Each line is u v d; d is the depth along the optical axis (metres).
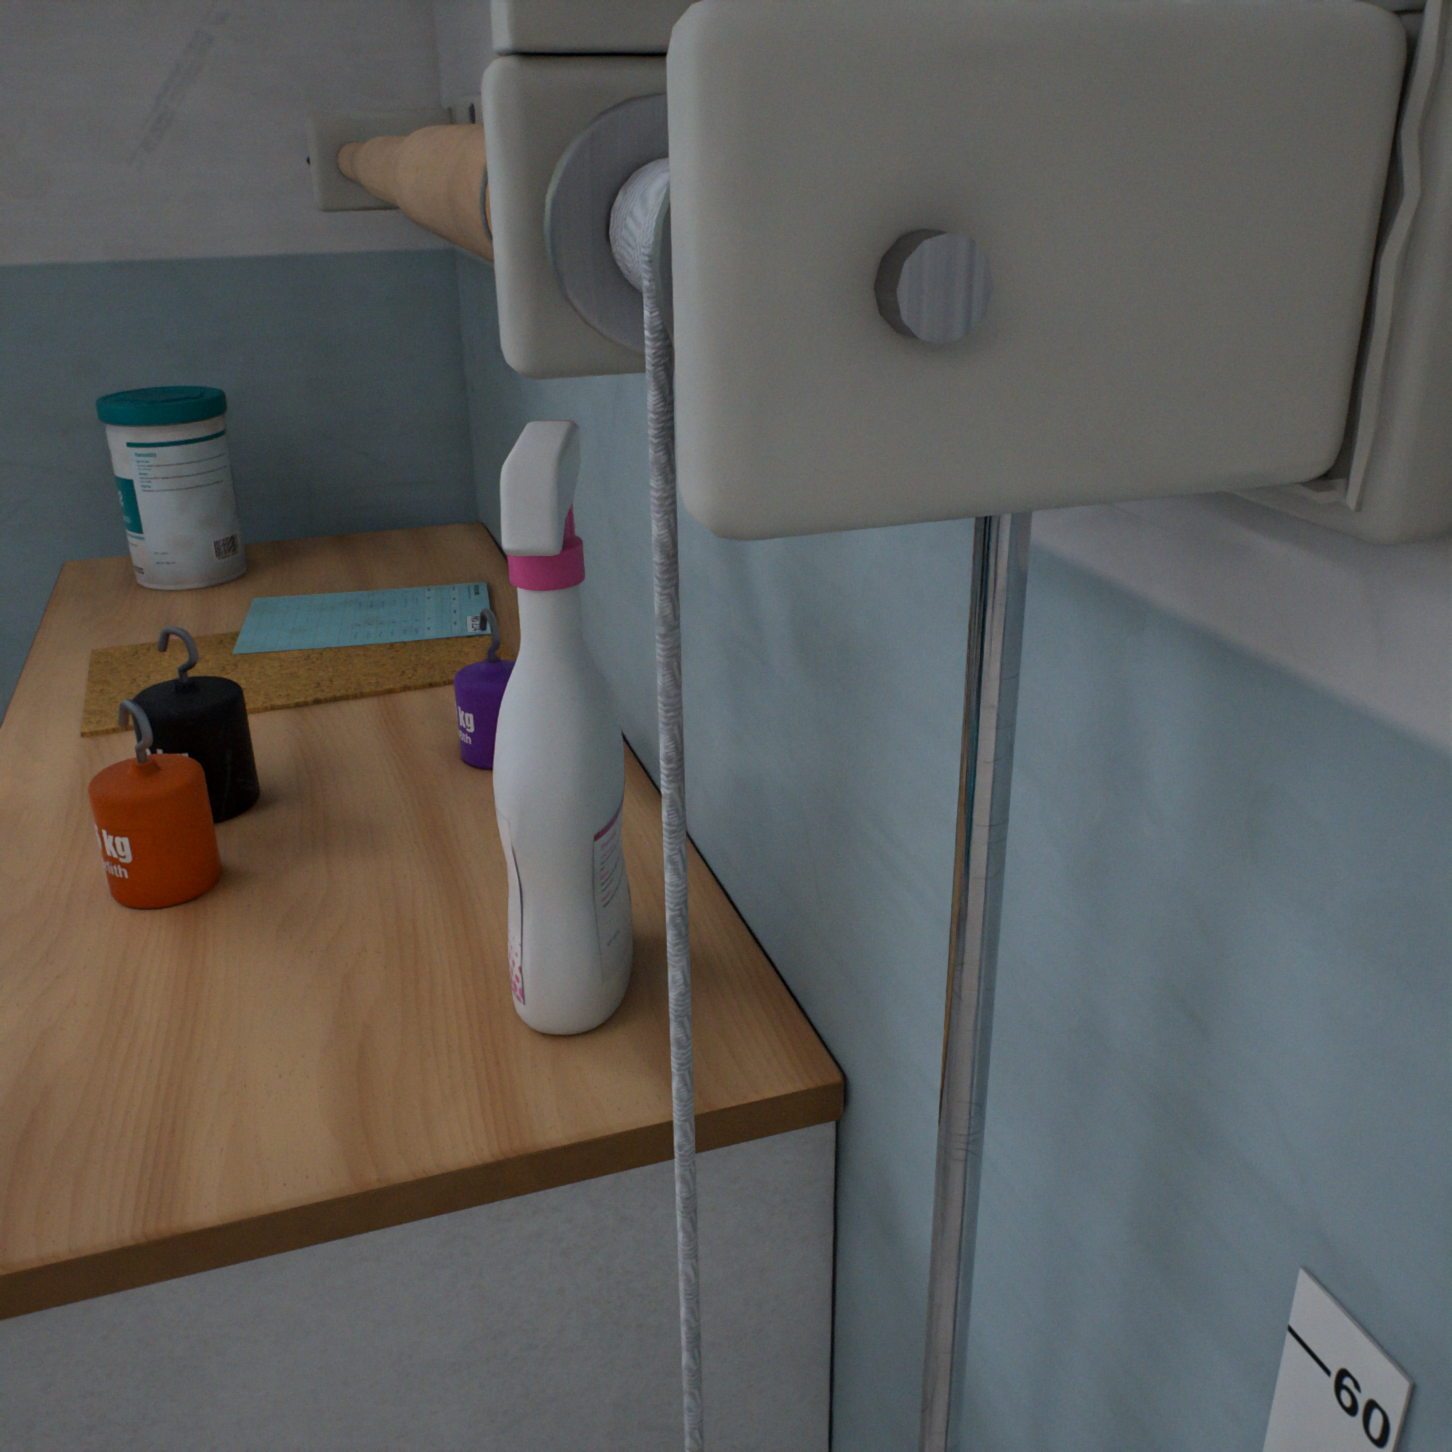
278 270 1.391
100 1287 0.533
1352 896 0.296
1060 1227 0.446
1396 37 0.221
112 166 1.311
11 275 1.318
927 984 0.522
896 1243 0.593
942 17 0.198
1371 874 0.290
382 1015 0.664
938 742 0.483
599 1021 0.647
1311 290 0.233
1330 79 0.219
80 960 0.711
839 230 0.203
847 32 0.193
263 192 1.360
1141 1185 0.395
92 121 1.292
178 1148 0.578
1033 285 0.216
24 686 1.066
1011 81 0.203
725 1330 0.667
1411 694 0.272
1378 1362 0.307
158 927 0.740
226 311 1.390
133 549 1.284
